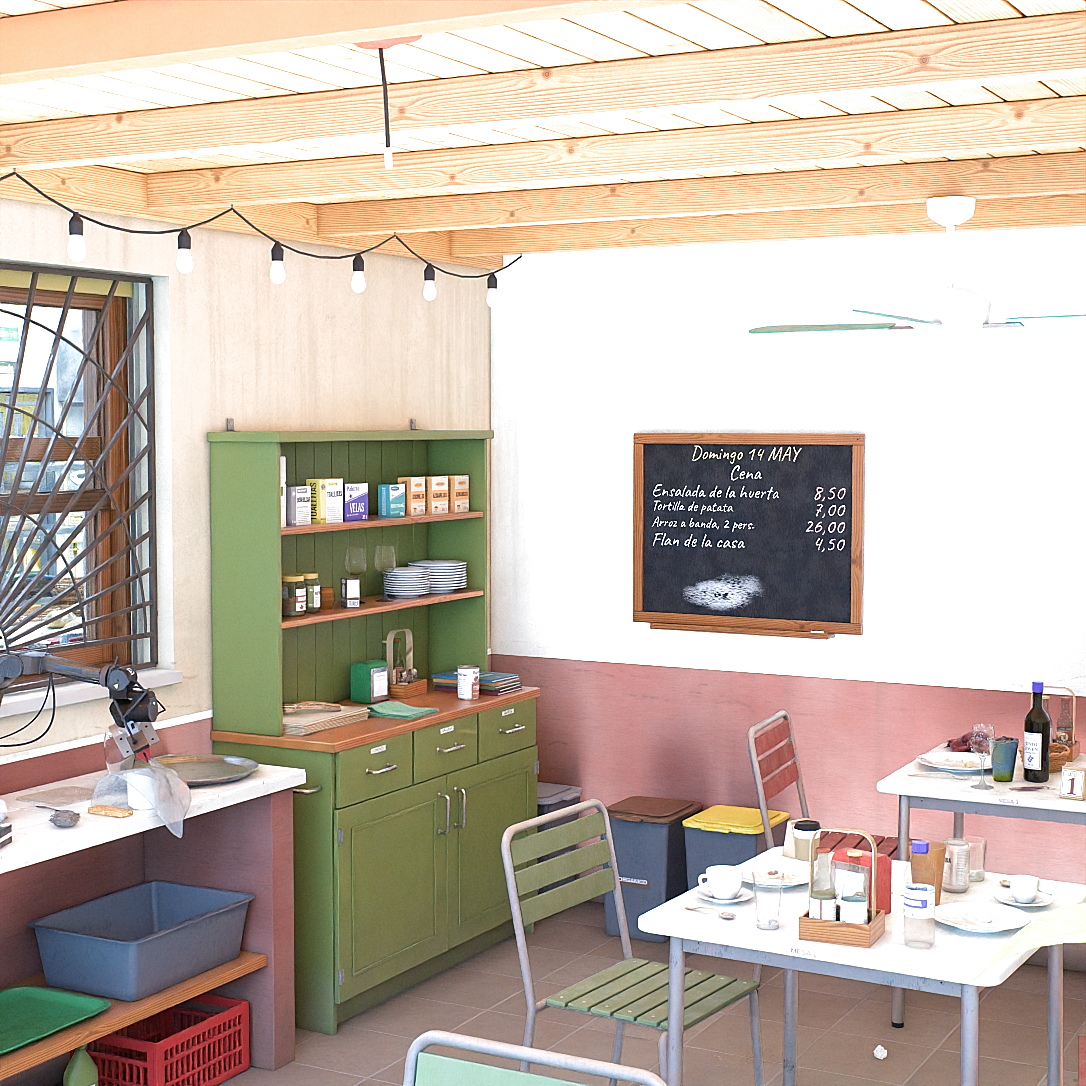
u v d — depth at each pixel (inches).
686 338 256.74
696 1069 199.54
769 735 230.72
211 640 216.16
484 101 142.43
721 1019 216.20
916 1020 215.89
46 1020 176.41
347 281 238.78
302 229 225.71
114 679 173.05
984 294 236.11
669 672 260.93
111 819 175.10
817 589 248.91
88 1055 179.82
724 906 157.75
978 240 236.09
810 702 250.82
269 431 220.26
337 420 237.75
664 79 134.95
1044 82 145.91
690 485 257.19
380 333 246.05
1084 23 120.20
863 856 154.21
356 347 241.10
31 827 171.66
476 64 138.68
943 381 239.35
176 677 208.59
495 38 129.23
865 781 247.61
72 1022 173.75
